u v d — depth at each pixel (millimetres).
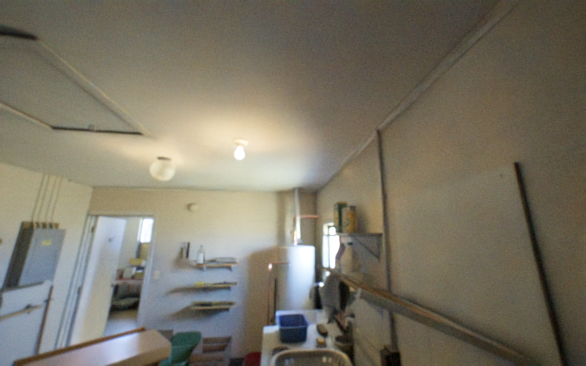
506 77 714
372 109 1314
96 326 3573
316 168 2460
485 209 746
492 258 719
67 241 3002
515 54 693
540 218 613
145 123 1484
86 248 3258
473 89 827
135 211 3361
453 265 868
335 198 2593
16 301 2478
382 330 1424
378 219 1530
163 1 719
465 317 811
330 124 1493
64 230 2823
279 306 2974
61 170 2568
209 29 809
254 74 1031
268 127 1536
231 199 3599
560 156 577
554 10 609
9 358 2450
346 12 746
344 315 2007
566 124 570
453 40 854
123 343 2139
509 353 577
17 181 2430
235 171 2579
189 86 1115
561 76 585
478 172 794
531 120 642
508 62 711
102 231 3523
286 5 724
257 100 1230
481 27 791
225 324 3220
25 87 1151
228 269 3377
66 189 2958
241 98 1212
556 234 580
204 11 746
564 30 586
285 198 3717
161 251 3309
